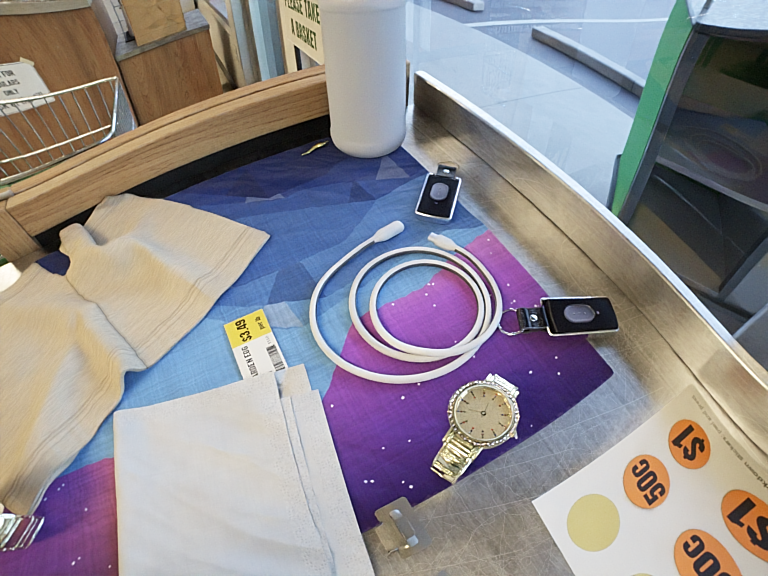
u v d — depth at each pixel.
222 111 0.430
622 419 0.276
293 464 0.260
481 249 0.380
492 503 0.247
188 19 1.973
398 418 0.285
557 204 0.387
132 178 0.422
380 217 0.409
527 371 0.305
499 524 0.238
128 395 0.291
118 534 0.218
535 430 0.276
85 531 0.224
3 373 0.289
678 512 0.227
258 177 0.455
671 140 1.102
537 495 0.248
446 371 0.302
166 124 0.424
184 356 0.315
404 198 0.426
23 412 0.271
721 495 0.231
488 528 0.236
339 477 0.257
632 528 0.224
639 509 0.232
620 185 1.432
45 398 0.265
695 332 0.280
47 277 0.366
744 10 0.805
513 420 0.222
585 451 0.264
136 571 0.205
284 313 0.340
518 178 0.425
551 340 0.316
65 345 0.312
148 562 0.210
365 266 0.361
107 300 0.341
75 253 0.361
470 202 0.423
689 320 0.283
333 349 0.320
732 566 0.206
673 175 1.606
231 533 0.229
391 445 0.273
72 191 0.385
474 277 0.355
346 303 0.346
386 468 0.263
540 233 0.396
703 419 0.267
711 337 0.266
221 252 0.378
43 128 1.693
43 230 0.393
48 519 0.227
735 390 0.255
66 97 1.661
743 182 0.985
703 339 0.274
